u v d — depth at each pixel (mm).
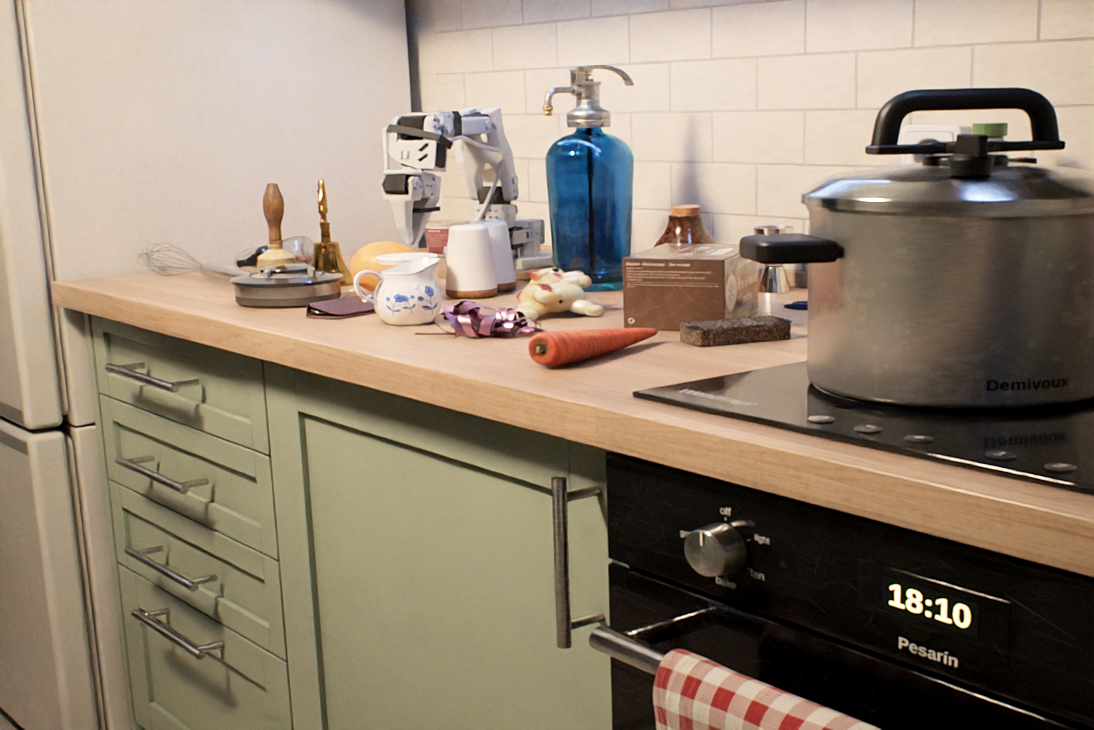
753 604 987
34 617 2103
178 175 2042
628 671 1111
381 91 2217
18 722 2269
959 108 1034
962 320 970
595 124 1677
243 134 2092
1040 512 775
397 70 2228
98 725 2116
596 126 1677
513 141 2102
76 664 2074
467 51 2152
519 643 1283
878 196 976
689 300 1388
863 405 1018
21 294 1937
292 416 1537
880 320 997
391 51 2216
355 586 1509
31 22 1886
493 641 1317
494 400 1163
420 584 1403
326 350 1369
